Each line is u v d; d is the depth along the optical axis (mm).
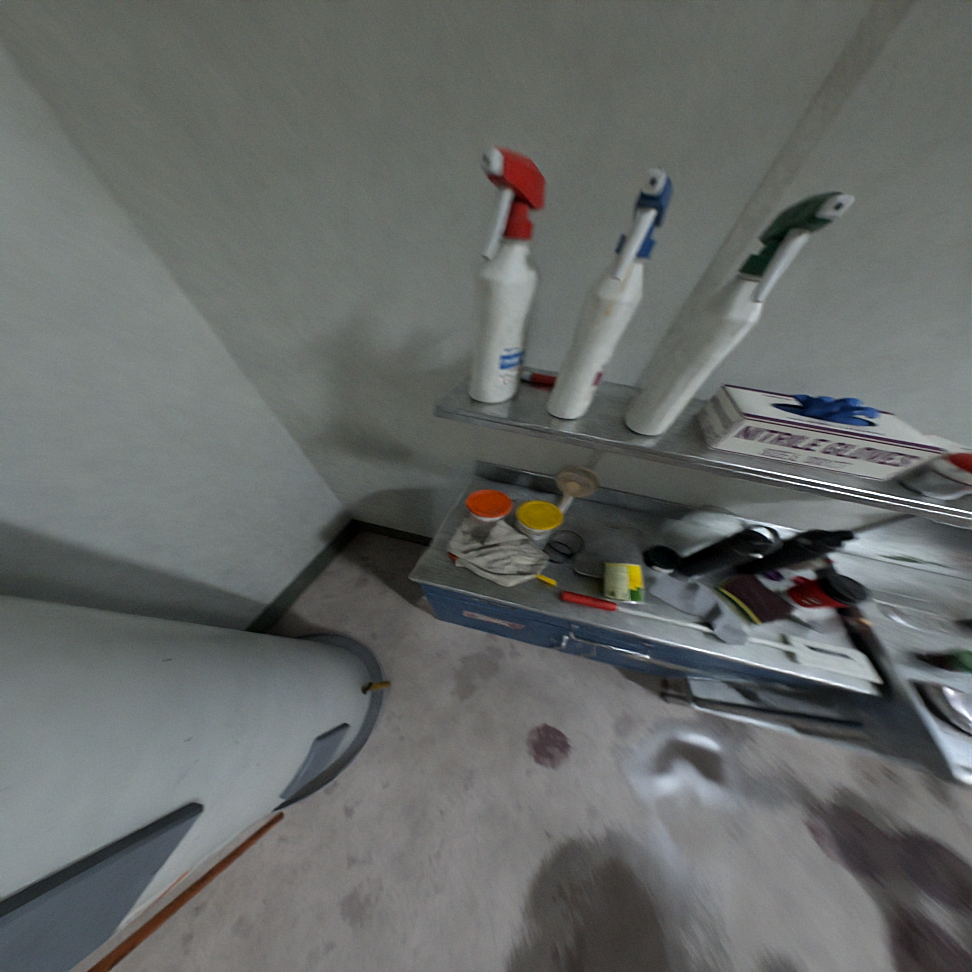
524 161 242
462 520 759
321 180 399
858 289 368
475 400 442
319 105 341
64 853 245
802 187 312
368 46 300
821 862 941
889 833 1006
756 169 309
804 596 661
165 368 618
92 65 356
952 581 778
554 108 306
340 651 1058
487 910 812
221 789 409
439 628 1331
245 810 483
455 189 376
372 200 404
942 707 531
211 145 394
